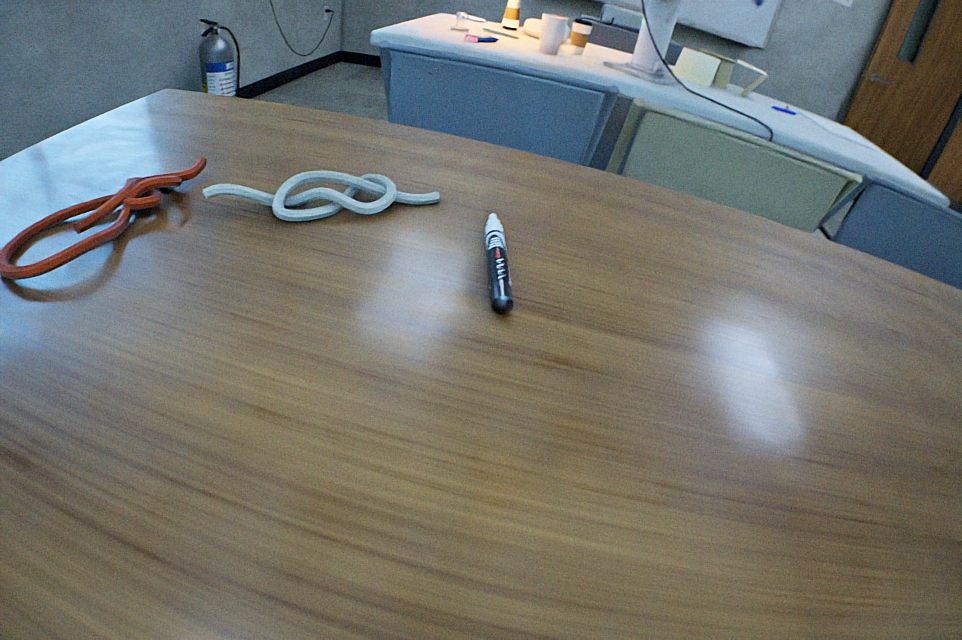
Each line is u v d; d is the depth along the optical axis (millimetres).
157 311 283
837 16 2907
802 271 482
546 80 817
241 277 323
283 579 178
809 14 2964
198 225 365
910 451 286
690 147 789
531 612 184
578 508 227
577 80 808
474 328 321
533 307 349
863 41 2948
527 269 387
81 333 256
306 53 3376
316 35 3430
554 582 196
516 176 535
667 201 559
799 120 1424
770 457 268
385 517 209
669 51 2050
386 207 432
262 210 397
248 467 215
